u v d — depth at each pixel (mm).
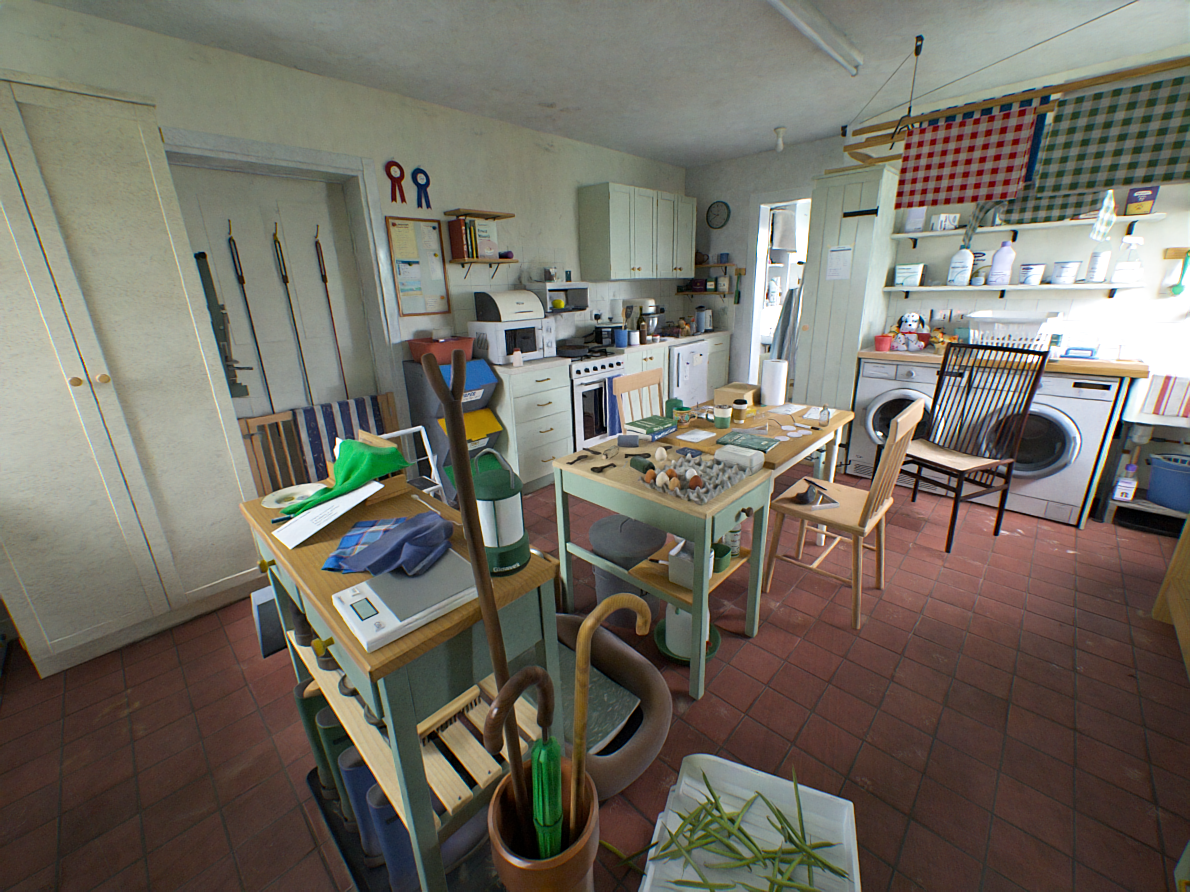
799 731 1521
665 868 964
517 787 865
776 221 4539
